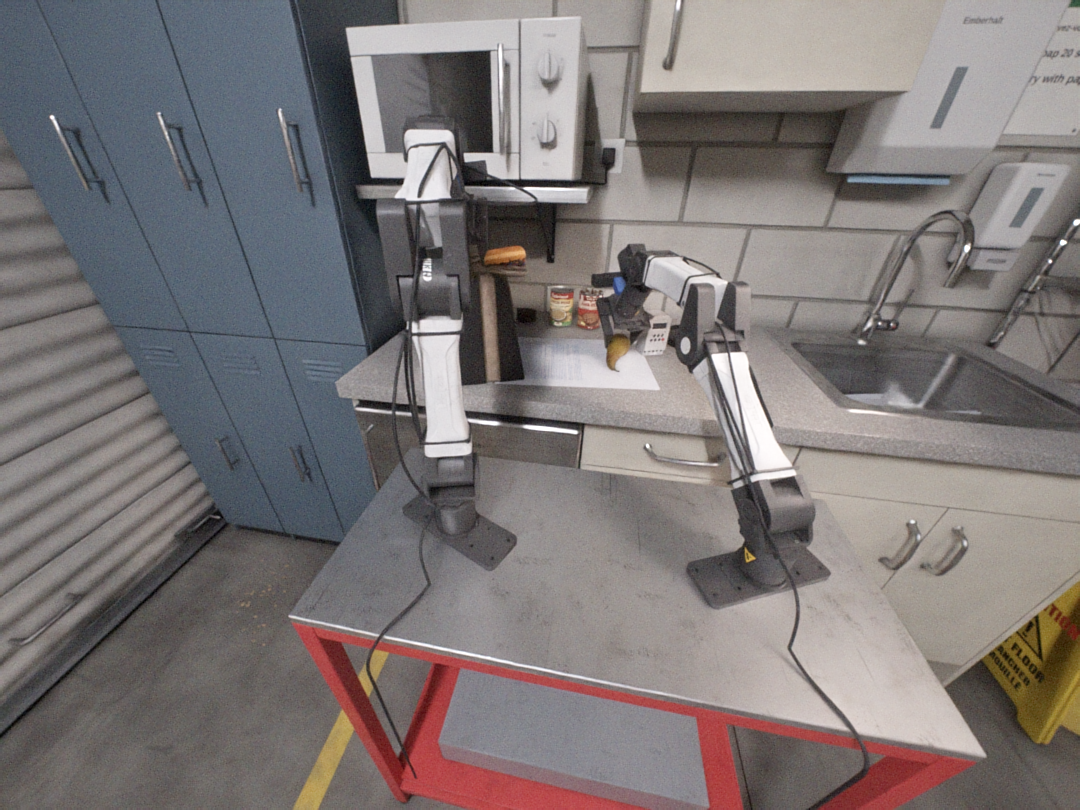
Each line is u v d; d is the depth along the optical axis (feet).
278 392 3.803
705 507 2.197
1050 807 3.049
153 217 3.055
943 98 2.681
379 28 2.387
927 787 1.420
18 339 3.368
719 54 2.381
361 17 2.818
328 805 3.055
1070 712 3.438
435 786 2.808
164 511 4.703
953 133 2.767
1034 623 3.266
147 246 3.203
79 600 3.784
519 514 2.139
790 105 2.876
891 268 3.401
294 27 2.259
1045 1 2.368
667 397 2.756
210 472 4.693
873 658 1.509
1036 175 2.884
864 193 3.376
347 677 1.976
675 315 4.218
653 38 2.396
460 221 1.333
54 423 3.658
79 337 3.776
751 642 1.561
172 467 4.759
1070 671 3.005
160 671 3.858
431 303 1.477
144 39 2.418
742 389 1.822
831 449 2.612
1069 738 3.437
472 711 2.935
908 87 2.305
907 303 3.759
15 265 3.326
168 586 4.655
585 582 1.787
